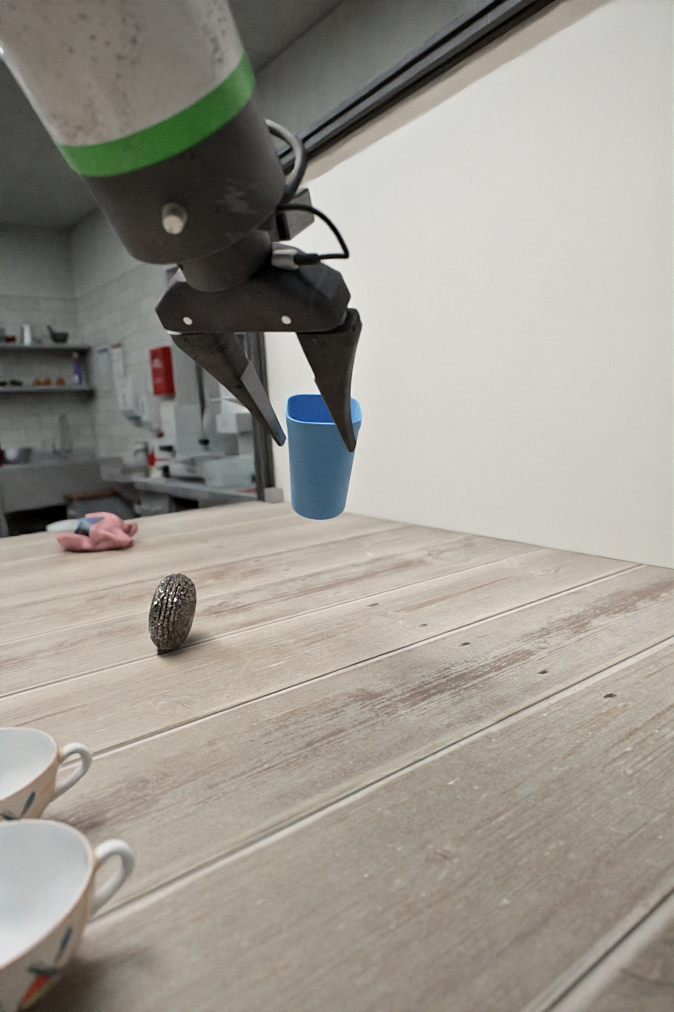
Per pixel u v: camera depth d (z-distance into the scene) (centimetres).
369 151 121.7
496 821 35.9
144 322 423.8
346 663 59.2
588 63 84.3
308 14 249.7
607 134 83.5
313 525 130.2
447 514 117.3
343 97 250.1
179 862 34.1
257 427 165.1
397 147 115.4
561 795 37.9
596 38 83.0
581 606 71.3
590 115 85.0
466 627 66.8
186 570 98.4
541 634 63.6
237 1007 25.6
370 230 124.5
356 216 127.4
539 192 92.8
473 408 108.7
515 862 32.7
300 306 37.4
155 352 403.2
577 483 94.0
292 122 276.5
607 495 90.2
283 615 74.1
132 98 26.9
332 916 29.9
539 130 91.5
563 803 37.2
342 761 42.9
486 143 99.3
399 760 42.6
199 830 36.6
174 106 27.7
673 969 26.2
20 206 449.3
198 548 114.2
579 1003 25.0
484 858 33.1
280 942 28.6
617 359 86.4
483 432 107.6
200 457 261.5
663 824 34.9
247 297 38.1
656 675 53.1
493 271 101.5
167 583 63.6
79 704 53.9
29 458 477.5
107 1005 26.0
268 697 53.1
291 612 75.0
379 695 52.3
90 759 38.4
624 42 80.2
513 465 103.3
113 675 59.6
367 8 234.2
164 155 28.9
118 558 109.8
